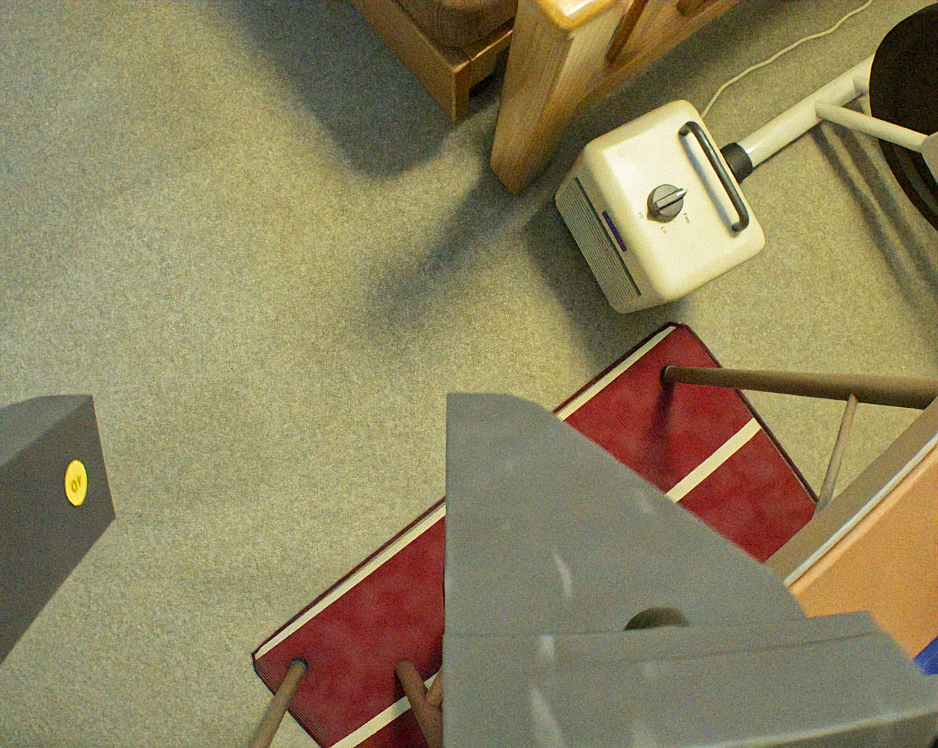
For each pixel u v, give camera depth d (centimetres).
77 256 97.2
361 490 99.6
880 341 102.9
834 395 52.3
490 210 99.9
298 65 98.4
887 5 102.6
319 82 98.6
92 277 97.4
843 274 102.5
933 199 90.5
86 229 97.2
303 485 99.2
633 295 82.8
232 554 98.8
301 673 94.7
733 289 101.7
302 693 98.6
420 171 99.4
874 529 30.1
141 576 98.2
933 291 103.3
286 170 98.6
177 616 98.5
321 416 99.2
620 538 7.5
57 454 10.3
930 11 68.7
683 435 100.8
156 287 97.9
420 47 76.1
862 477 32.7
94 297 97.4
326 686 98.8
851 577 30.1
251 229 98.4
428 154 99.5
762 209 101.8
